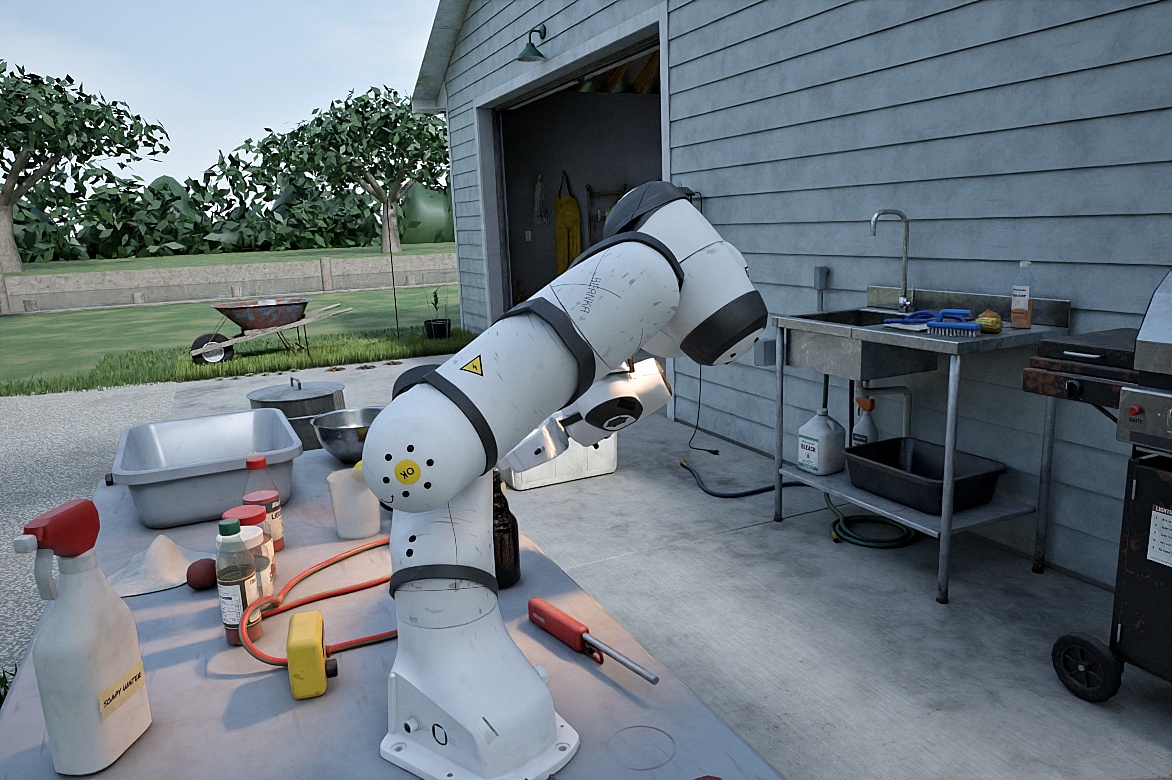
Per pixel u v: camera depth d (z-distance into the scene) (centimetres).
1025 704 212.5
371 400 623.6
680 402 513.6
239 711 95.0
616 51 563.1
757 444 442.7
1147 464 201.9
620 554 318.0
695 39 449.7
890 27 325.5
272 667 104.3
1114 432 262.9
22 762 87.2
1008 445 299.7
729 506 365.9
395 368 762.2
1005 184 287.9
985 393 306.2
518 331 78.7
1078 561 279.7
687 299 84.3
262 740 89.4
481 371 77.8
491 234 833.1
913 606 267.2
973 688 220.5
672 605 274.5
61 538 81.4
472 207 858.0
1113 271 257.3
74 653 81.8
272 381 720.4
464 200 879.4
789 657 239.5
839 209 363.9
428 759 83.4
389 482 72.9
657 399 128.5
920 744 198.3
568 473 405.5
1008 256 289.6
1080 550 278.9
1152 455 252.6
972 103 296.0
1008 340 257.9
